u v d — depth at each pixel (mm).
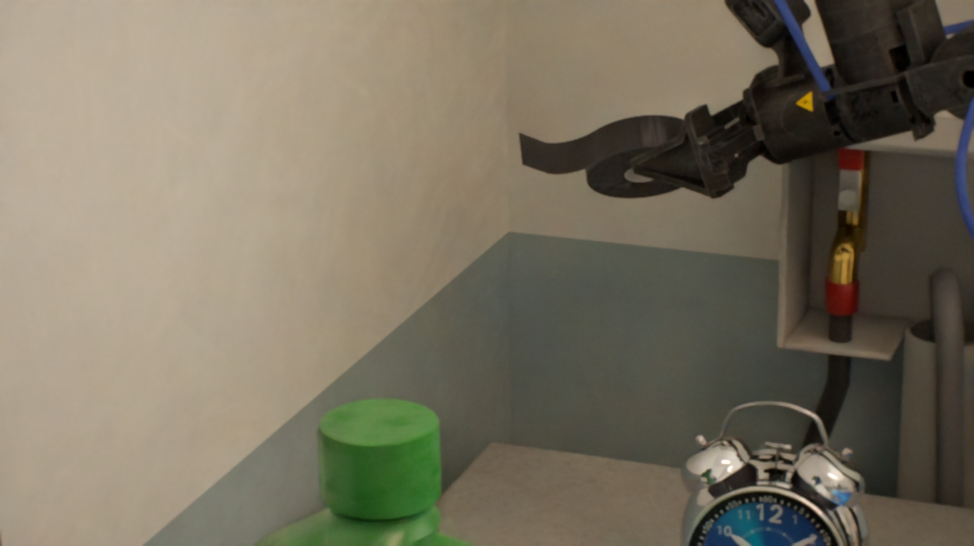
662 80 1792
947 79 1436
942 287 1671
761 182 1789
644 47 1788
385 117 1614
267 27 1421
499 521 1659
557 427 1927
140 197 1292
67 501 1251
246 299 1434
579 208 1854
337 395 1586
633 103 1807
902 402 1743
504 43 1827
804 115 1505
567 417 1921
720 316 1839
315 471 1565
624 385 1891
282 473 1514
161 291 1327
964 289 1750
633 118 1576
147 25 1278
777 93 1521
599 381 1899
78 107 1218
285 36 1447
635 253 1849
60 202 1211
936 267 1753
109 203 1260
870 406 1816
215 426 1412
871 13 1460
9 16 1145
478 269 1826
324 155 1523
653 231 1836
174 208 1332
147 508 1340
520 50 1828
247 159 1415
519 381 1927
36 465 1216
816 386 1828
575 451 1929
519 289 1898
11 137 1159
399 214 1658
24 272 1184
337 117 1536
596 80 1812
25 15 1159
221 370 1412
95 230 1248
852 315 1721
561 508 1678
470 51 1758
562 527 1648
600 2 1790
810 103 1502
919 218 1745
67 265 1224
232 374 1427
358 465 1157
